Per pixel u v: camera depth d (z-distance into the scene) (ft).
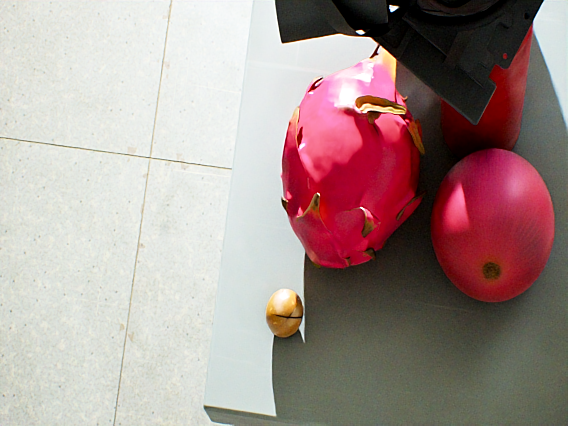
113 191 6.534
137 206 6.508
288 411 3.369
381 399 3.354
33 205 6.557
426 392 3.348
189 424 6.274
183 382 6.316
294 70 3.547
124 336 6.385
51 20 6.742
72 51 6.699
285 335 3.361
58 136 6.616
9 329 6.443
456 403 3.336
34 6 6.766
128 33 6.691
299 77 3.542
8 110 6.667
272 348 3.405
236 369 3.402
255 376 3.395
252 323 3.422
